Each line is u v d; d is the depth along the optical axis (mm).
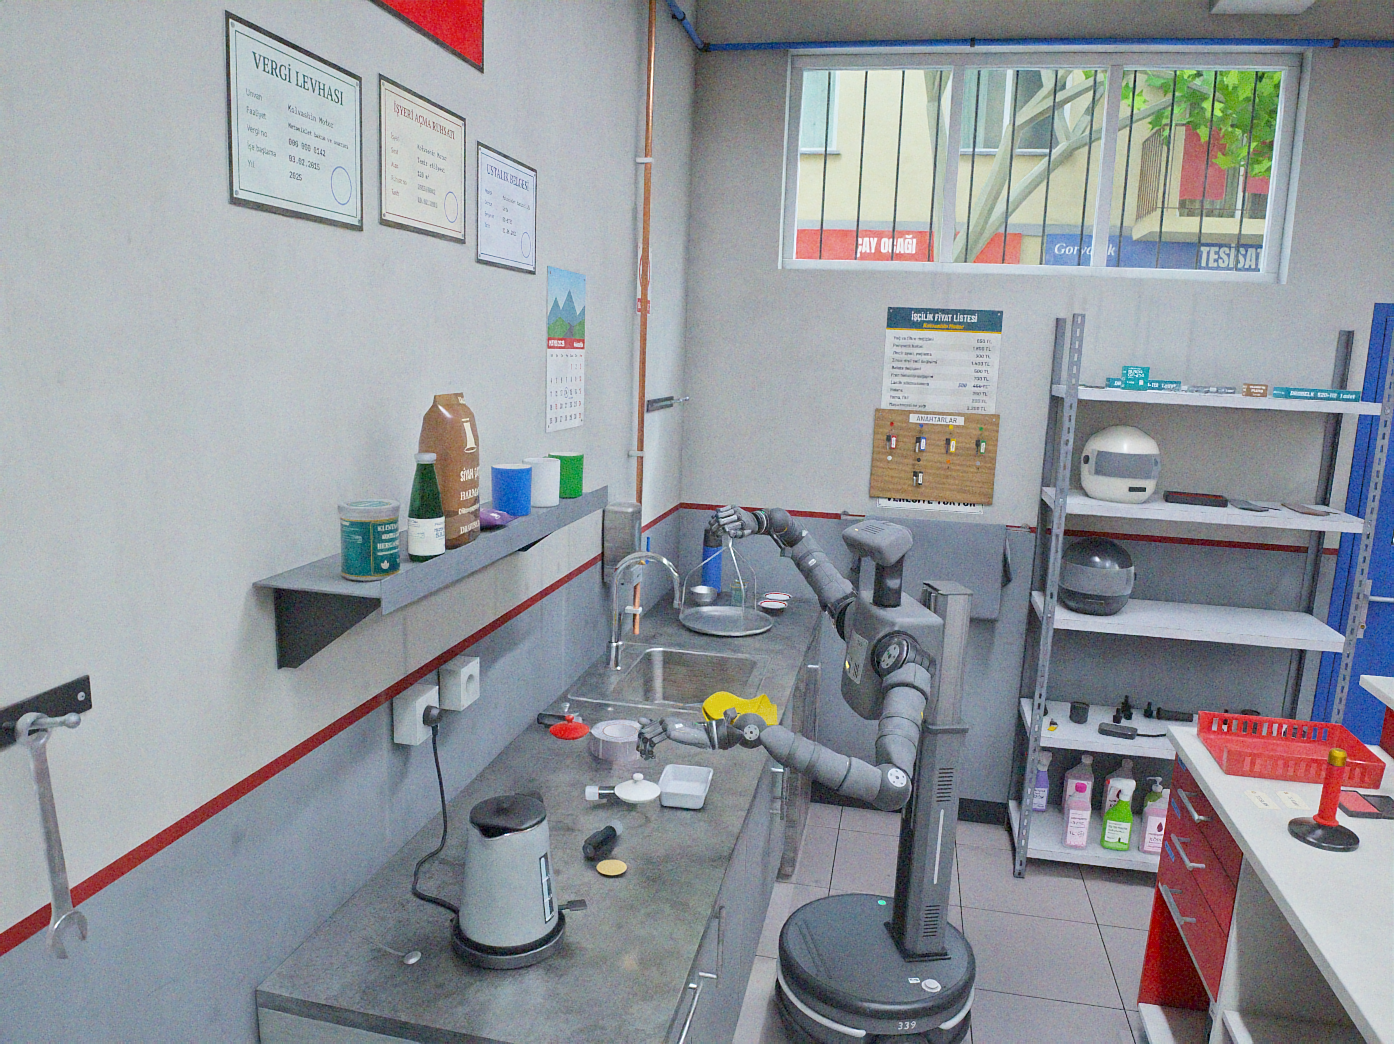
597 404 2771
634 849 1829
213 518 1240
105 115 1015
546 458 2063
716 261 3723
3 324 918
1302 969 1972
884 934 2663
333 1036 1365
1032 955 3012
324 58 1388
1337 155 3212
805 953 2566
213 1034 1299
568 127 2376
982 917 3217
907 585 3682
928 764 2461
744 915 2409
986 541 3590
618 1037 1319
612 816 1956
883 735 2053
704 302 3760
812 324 3688
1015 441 3604
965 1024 2533
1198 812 2276
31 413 959
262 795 1380
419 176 1681
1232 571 3518
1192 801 2328
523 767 2167
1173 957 2583
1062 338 3500
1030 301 3508
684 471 3894
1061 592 3413
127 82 1040
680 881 1724
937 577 3652
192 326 1175
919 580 3669
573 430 2587
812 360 3711
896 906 2640
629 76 2826
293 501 1406
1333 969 1474
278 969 1428
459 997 1387
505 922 1457
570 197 2429
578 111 2435
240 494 1289
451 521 1560
